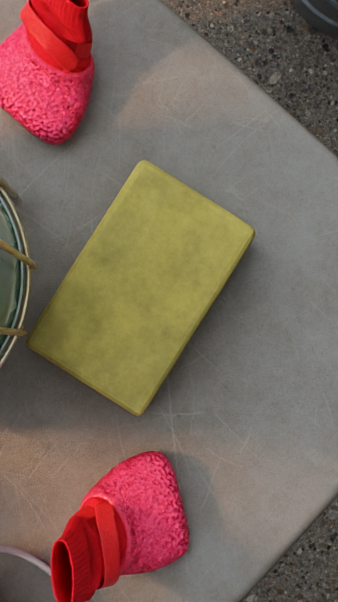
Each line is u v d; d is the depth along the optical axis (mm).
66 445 842
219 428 843
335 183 850
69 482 841
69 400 843
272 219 848
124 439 842
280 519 840
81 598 756
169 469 821
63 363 790
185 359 845
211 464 842
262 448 842
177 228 793
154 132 851
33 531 840
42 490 841
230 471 842
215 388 844
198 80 852
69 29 787
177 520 817
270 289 847
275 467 842
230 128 851
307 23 1405
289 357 845
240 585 839
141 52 853
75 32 785
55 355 790
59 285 846
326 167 850
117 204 794
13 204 776
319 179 850
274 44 1403
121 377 789
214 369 844
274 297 846
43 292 846
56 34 792
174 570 839
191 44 853
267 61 1403
